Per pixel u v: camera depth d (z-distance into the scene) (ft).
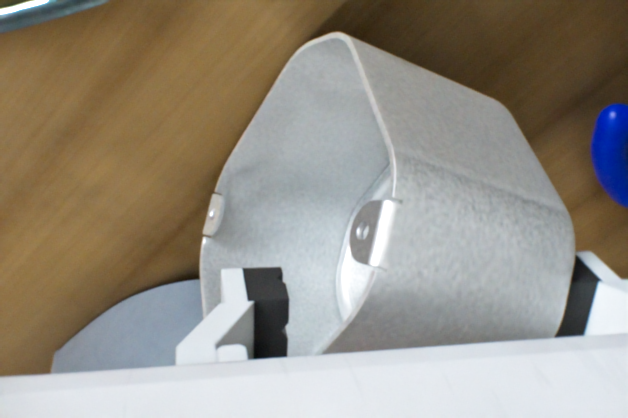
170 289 0.868
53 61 0.632
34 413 0.358
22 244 0.789
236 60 0.664
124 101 0.675
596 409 0.383
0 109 0.658
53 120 0.677
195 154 0.738
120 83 0.660
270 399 0.376
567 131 0.807
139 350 0.819
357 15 0.651
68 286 0.852
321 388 0.386
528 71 0.734
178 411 0.365
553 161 0.839
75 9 0.564
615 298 0.554
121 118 0.689
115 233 0.801
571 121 0.796
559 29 0.702
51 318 0.890
